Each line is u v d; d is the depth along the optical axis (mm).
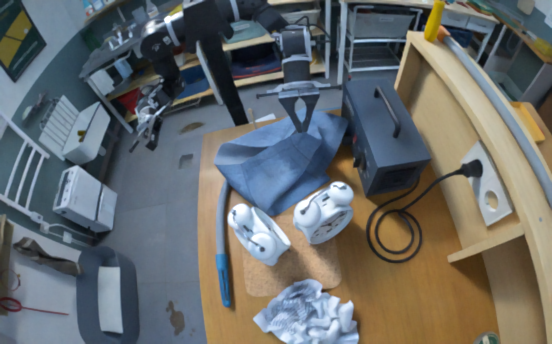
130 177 1634
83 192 1118
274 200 510
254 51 1994
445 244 481
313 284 441
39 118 813
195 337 1110
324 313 416
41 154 863
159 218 1466
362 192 546
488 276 433
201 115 1899
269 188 517
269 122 649
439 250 476
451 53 390
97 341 888
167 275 1283
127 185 1599
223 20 507
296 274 462
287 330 412
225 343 395
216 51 602
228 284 445
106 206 1370
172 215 1476
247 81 1931
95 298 1103
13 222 522
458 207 477
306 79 430
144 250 1354
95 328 970
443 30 385
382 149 431
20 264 514
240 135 632
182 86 687
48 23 634
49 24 650
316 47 2157
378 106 482
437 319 406
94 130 1240
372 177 456
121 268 1093
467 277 442
